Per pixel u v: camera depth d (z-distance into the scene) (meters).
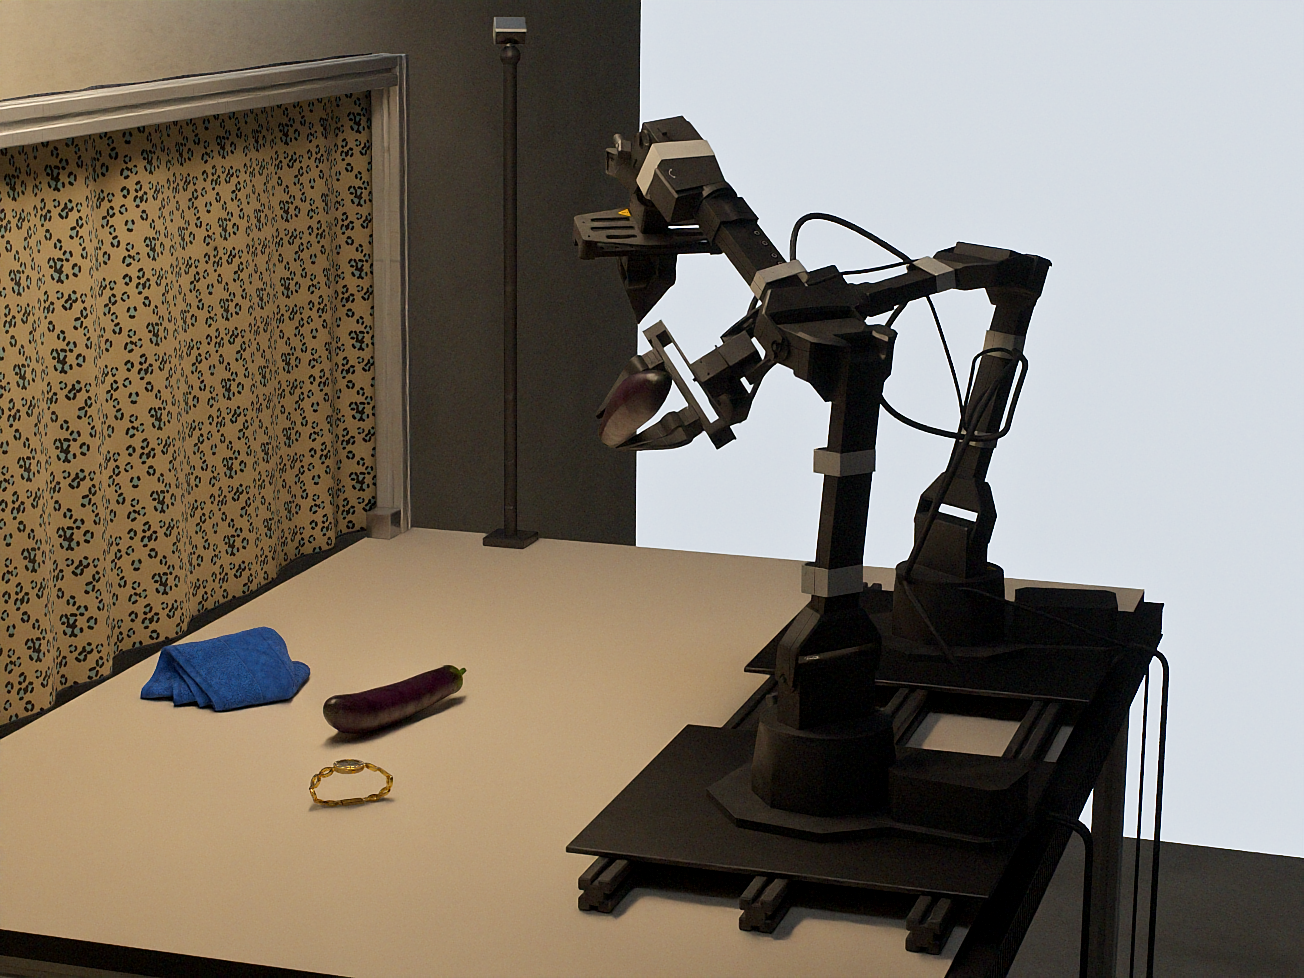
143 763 2.676
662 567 3.487
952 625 2.962
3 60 3.011
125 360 2.994
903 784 2.386
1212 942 4.624
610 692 2.934
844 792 2.407
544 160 4.677
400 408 3.617
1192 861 5.016
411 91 4.104
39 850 2.429
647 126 2.547
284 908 2.296
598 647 3.110
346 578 3.412
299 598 3.312
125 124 2.819
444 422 4.336
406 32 4.068
